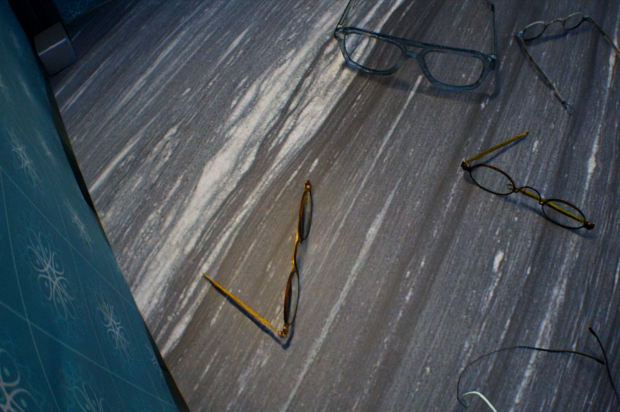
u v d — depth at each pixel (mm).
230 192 431
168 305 387
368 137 448
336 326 371
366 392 347
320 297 383
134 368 295
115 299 331
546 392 333
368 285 385
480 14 520
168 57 515
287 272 394
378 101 467
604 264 376
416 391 344
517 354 350
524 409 329
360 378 352
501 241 394
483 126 447
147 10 558
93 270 309
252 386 354
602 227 392
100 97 496
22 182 239
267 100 476
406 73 482
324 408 343
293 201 423
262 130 459
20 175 241
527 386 337
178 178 441
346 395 347
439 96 466
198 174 442
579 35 502
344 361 359
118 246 414
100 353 246
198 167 445
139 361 316
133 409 248
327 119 461
